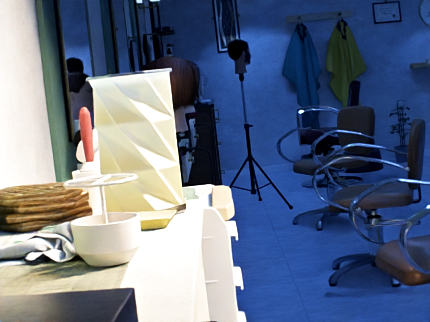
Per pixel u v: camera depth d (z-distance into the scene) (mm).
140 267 1153
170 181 1569
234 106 9045
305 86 8901
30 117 2151
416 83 9025
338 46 8909
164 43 8973
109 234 1151
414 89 9031
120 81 1505
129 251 1171
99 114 1554
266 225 6129
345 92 8908
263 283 4486
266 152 9097
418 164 4089
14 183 1908
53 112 2376
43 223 1537
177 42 8972
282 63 8999
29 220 1533
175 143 1594
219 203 1861
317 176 8428
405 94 9037
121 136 1520
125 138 1517
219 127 9067
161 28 8939
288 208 6748
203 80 9015
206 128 7255
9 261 1264
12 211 1538
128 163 1525
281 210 6691
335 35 8892
